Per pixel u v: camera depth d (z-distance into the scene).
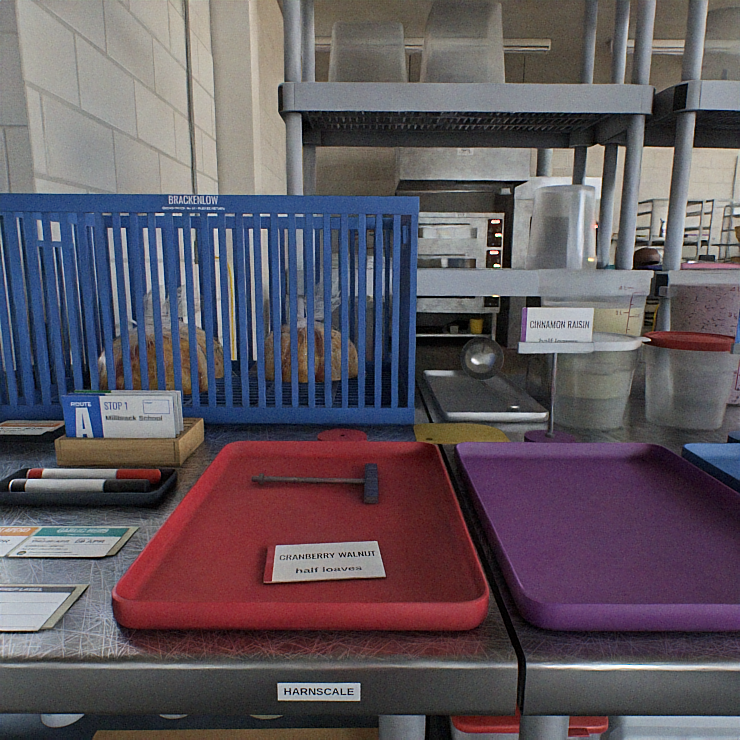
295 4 1.371
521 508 0.561
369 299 3.373
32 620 0.385
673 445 0.767
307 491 0.599
